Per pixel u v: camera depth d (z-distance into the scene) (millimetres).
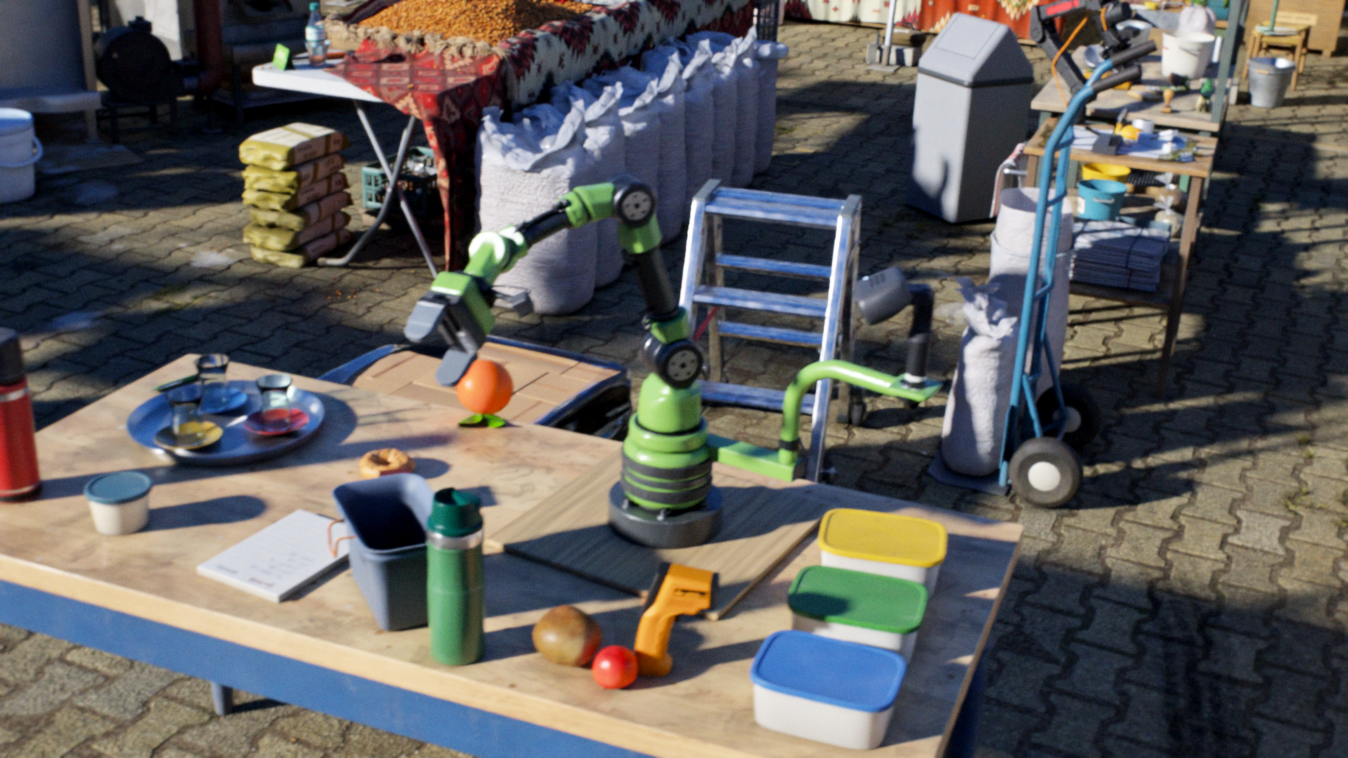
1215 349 5424
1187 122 5136
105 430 2612
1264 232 6809
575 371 3761
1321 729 3320
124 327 5110
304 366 4886
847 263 4049
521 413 3515
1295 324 5716
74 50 7089
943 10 10821
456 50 5593
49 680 3254
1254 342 5511
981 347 4184
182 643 2204
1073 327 5569
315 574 2192
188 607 2117
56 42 7083
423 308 1980
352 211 6429
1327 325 5724
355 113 8012
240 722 3149
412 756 3076
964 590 2259
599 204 2107
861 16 11062
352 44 5790
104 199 6419
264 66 5484
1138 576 3896
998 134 6598
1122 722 3305
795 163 7504
